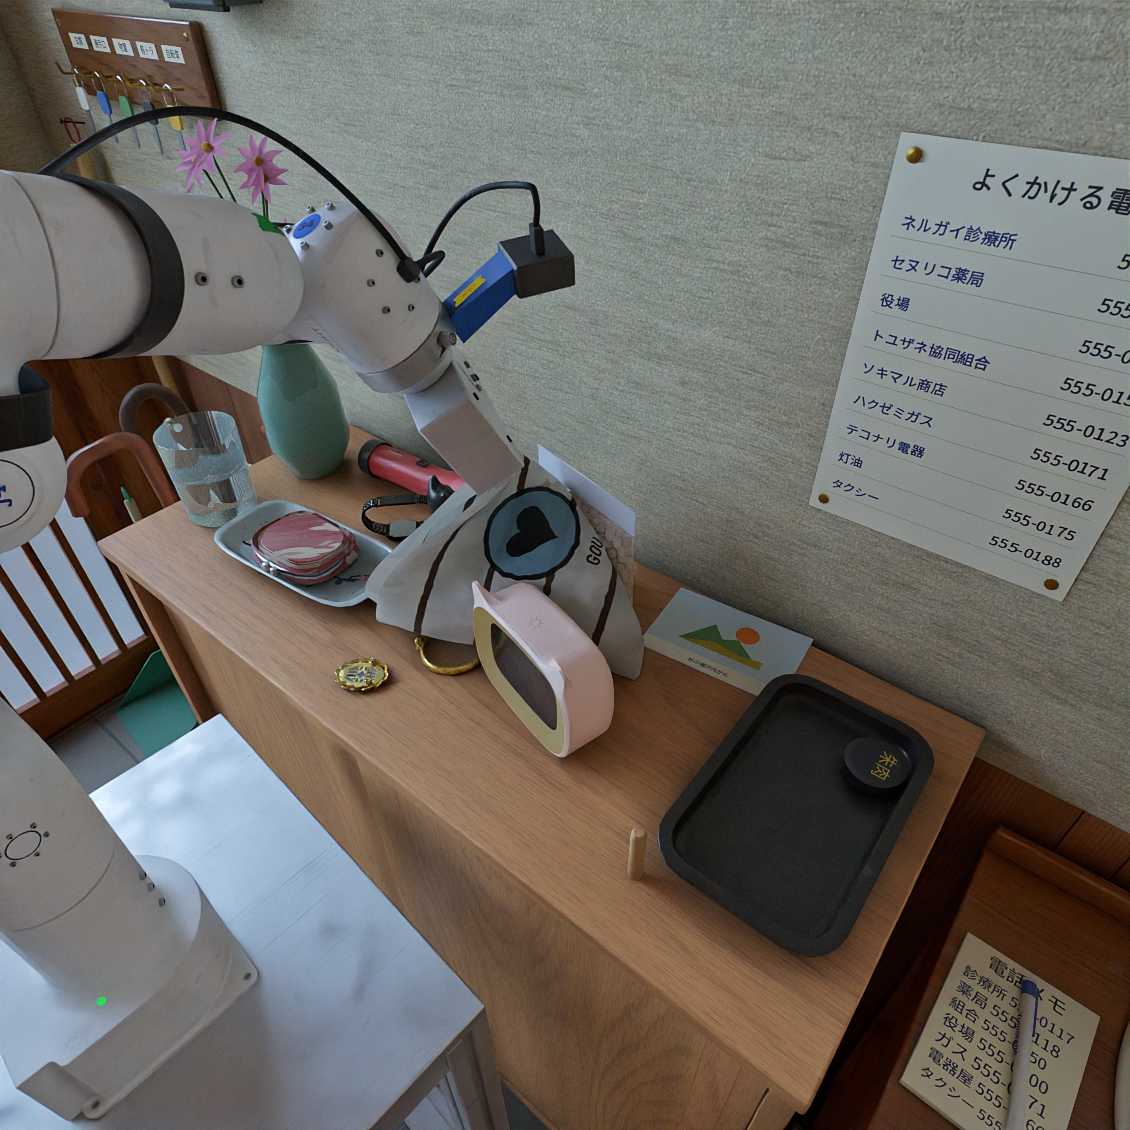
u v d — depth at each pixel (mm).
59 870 433
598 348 749
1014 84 445
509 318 805
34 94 1214
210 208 376
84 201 331
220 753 743
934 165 490
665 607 802
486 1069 641
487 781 643
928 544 632
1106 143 433
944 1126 564
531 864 586
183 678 1051
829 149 525
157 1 900
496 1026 957
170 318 362
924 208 506
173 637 1011
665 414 739
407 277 467
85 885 453
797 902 558
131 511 1459
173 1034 539
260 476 1002
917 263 526
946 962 652
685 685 721
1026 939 666
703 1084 600
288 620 794
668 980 521
